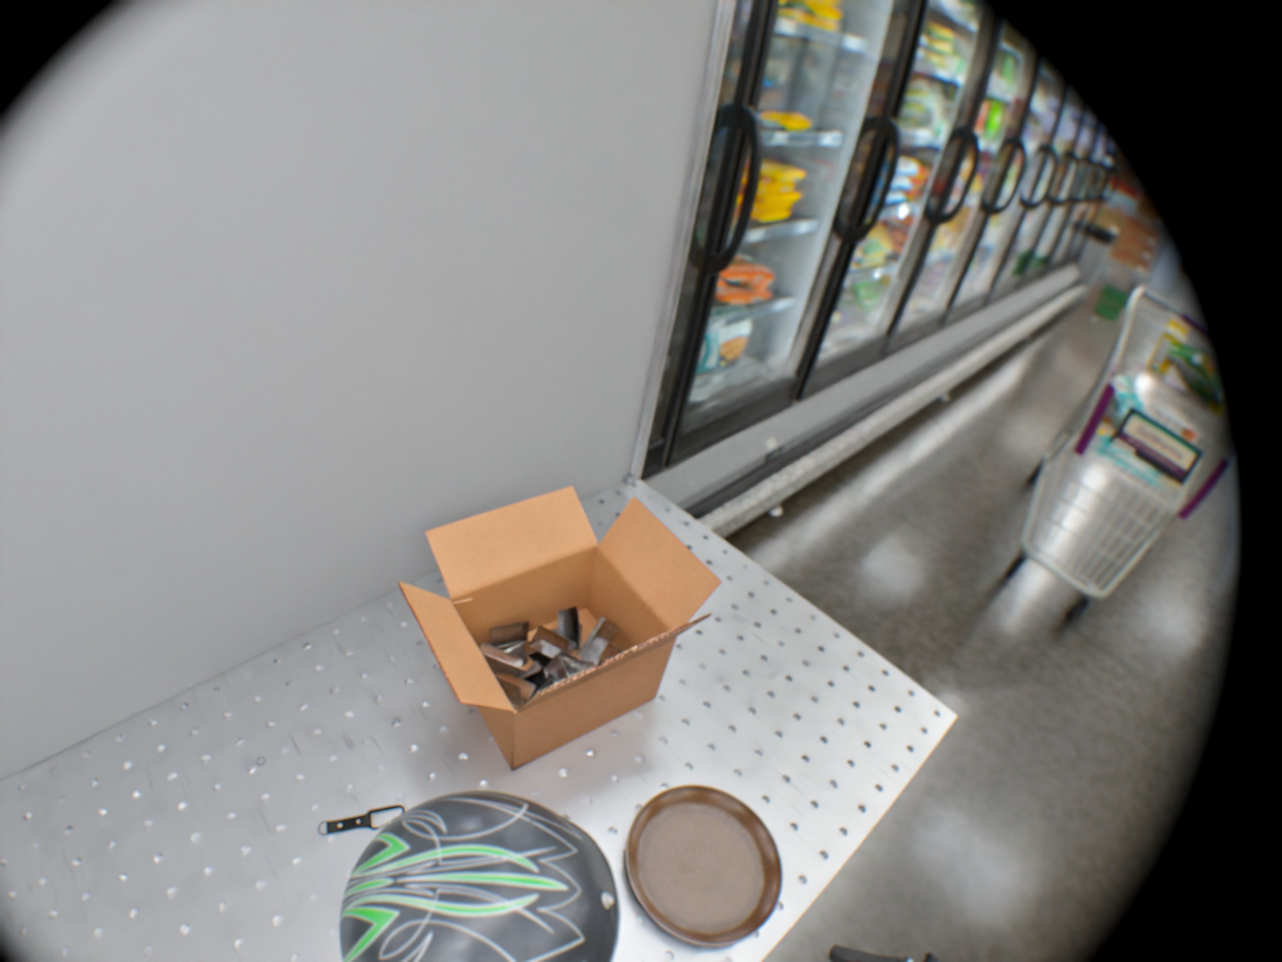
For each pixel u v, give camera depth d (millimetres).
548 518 943
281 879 712
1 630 648
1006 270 3493
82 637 728
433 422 911
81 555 671
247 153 550
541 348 964
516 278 853
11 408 537
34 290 496
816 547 2359
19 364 521
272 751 838
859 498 2619
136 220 522
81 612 709
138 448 649
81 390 575
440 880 502
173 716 861
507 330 899
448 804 583
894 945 1314
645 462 1896
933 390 3057
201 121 507
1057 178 3258
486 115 681
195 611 826
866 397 2679
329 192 625
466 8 589
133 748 817
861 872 1448
